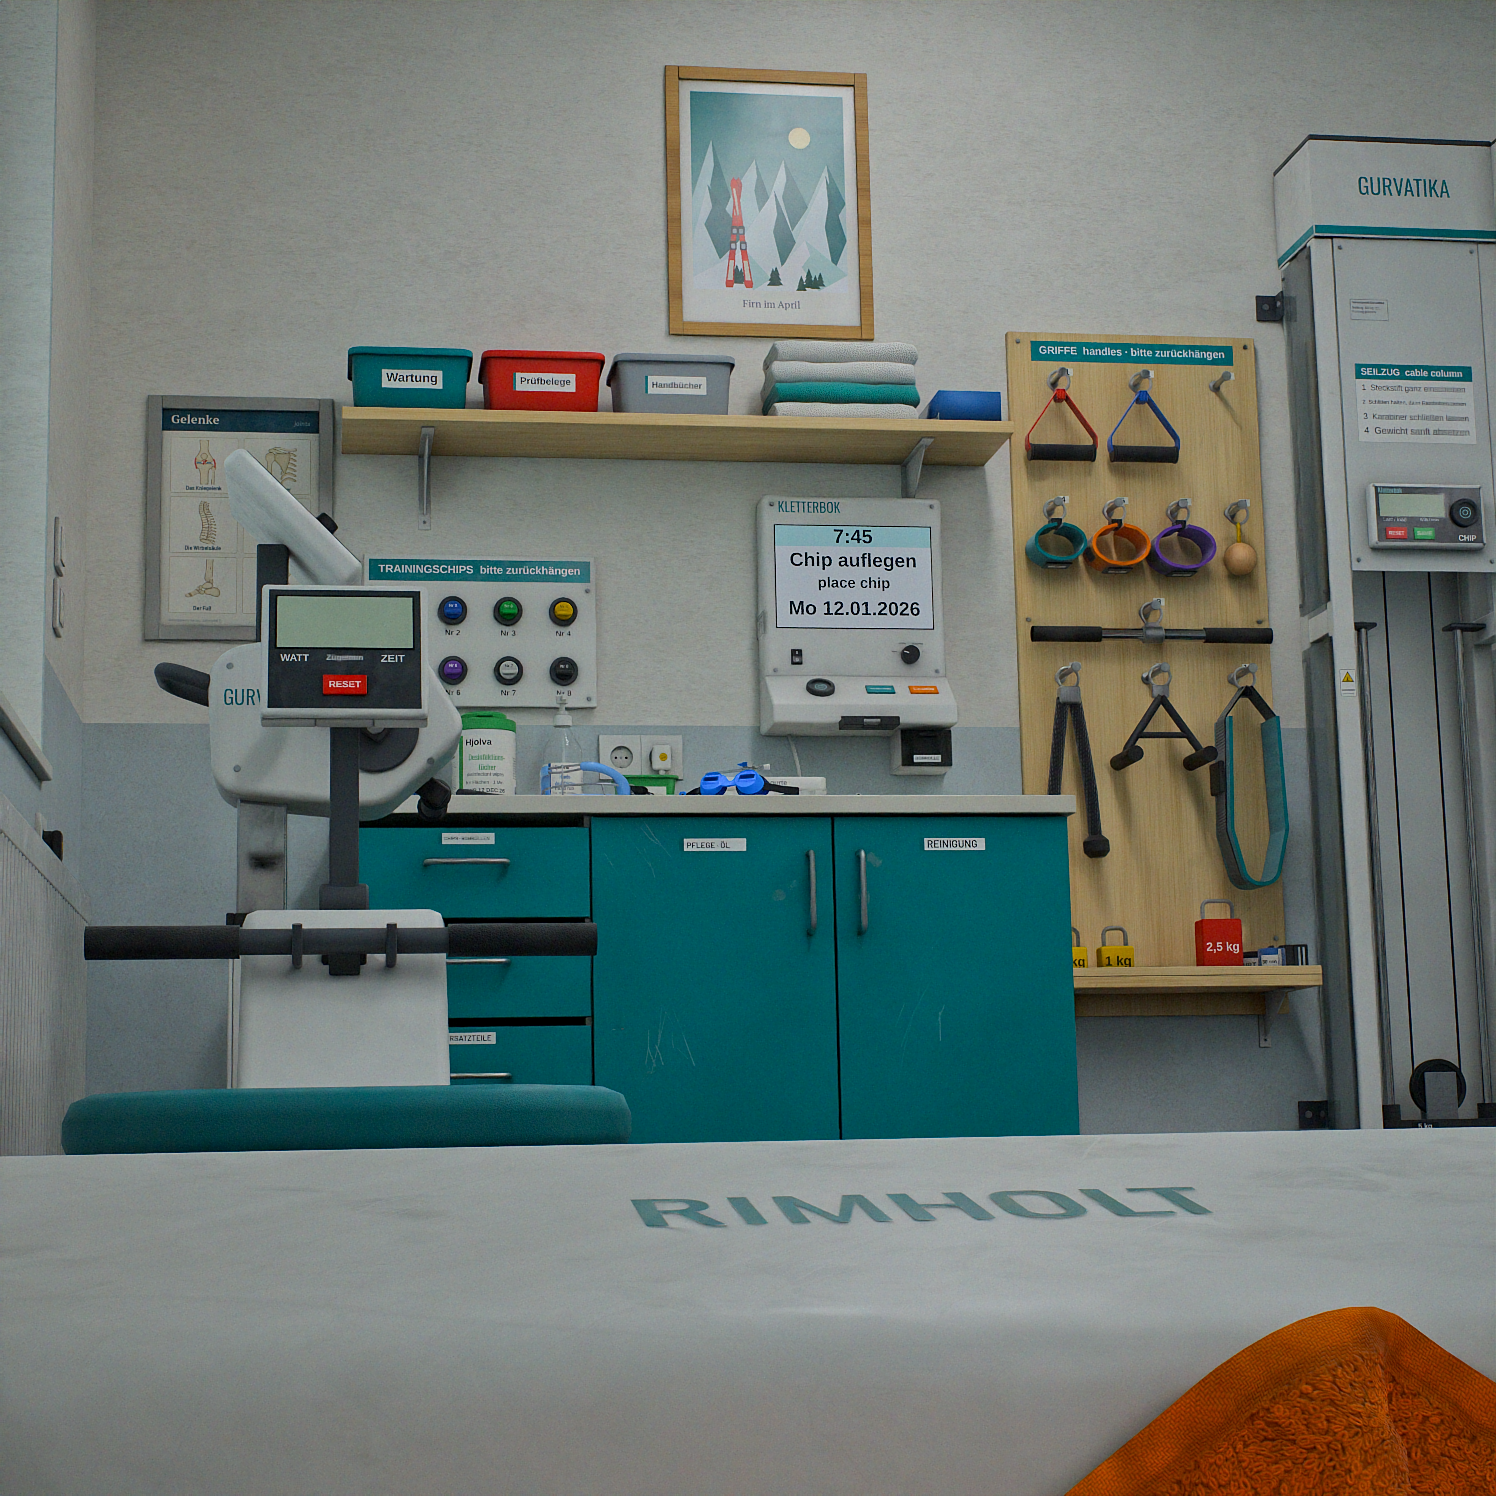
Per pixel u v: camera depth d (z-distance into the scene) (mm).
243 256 4987
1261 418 5244
